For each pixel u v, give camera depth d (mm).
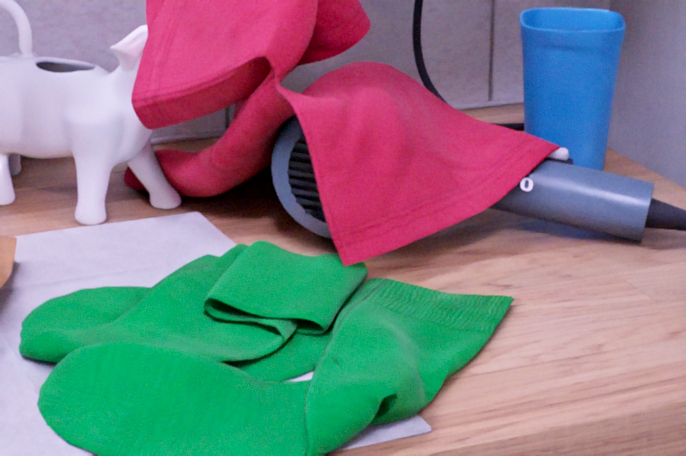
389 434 637
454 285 793
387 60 1074
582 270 813
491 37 1103
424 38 1080
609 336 733
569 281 798
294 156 815
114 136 859
